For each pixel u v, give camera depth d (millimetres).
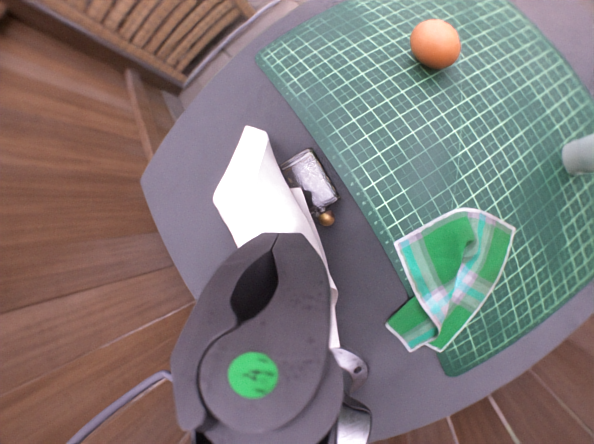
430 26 138
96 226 317
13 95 182
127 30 559
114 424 134
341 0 220
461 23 170
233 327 74
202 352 62
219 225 289
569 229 145
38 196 207
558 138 143
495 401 225
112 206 382
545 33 127
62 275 201
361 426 133
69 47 395
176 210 316
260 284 120
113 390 169
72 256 233
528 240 169
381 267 231
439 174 205
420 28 147
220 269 103
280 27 251
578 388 120
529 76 148
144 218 469
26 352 101
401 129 214
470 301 195
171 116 937
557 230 152
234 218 256
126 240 377
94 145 398
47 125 259
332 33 226
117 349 219
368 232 234
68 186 280
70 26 326
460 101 188
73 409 109
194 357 60
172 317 369
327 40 229
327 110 236
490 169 184
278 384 54
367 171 228
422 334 213
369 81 219
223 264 107
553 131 145
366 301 237
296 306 83
